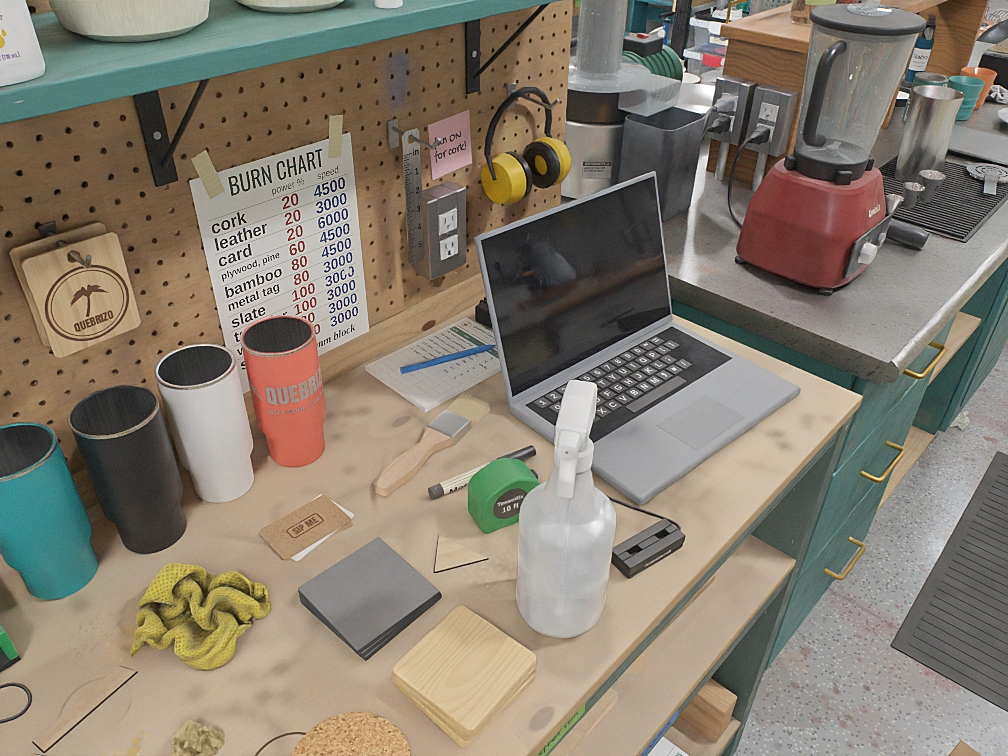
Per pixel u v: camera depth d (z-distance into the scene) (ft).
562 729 2.436
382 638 2.481
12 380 2.570
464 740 2.227
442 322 4.037
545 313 3.437
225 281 3.005
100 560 2.758
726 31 4.980
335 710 2.325
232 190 2.871
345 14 2.256
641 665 3.590
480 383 3.624
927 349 4.865
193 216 2.803
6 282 2.434
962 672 5.828
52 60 1.829
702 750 4.820
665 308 3.936
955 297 4.217
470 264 4.039
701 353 3.757
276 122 2.893
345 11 2.287
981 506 7.216
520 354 3.387
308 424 3.033
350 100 3.092
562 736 2.468
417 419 3.408
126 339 2.807
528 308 3.370
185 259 2.849
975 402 8.489
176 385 2.650
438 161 3.570
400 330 3.852
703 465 3.207
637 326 3.828
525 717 2.319
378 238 3.498
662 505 3.022
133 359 2.859
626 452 3.182
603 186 4.995
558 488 2.140
